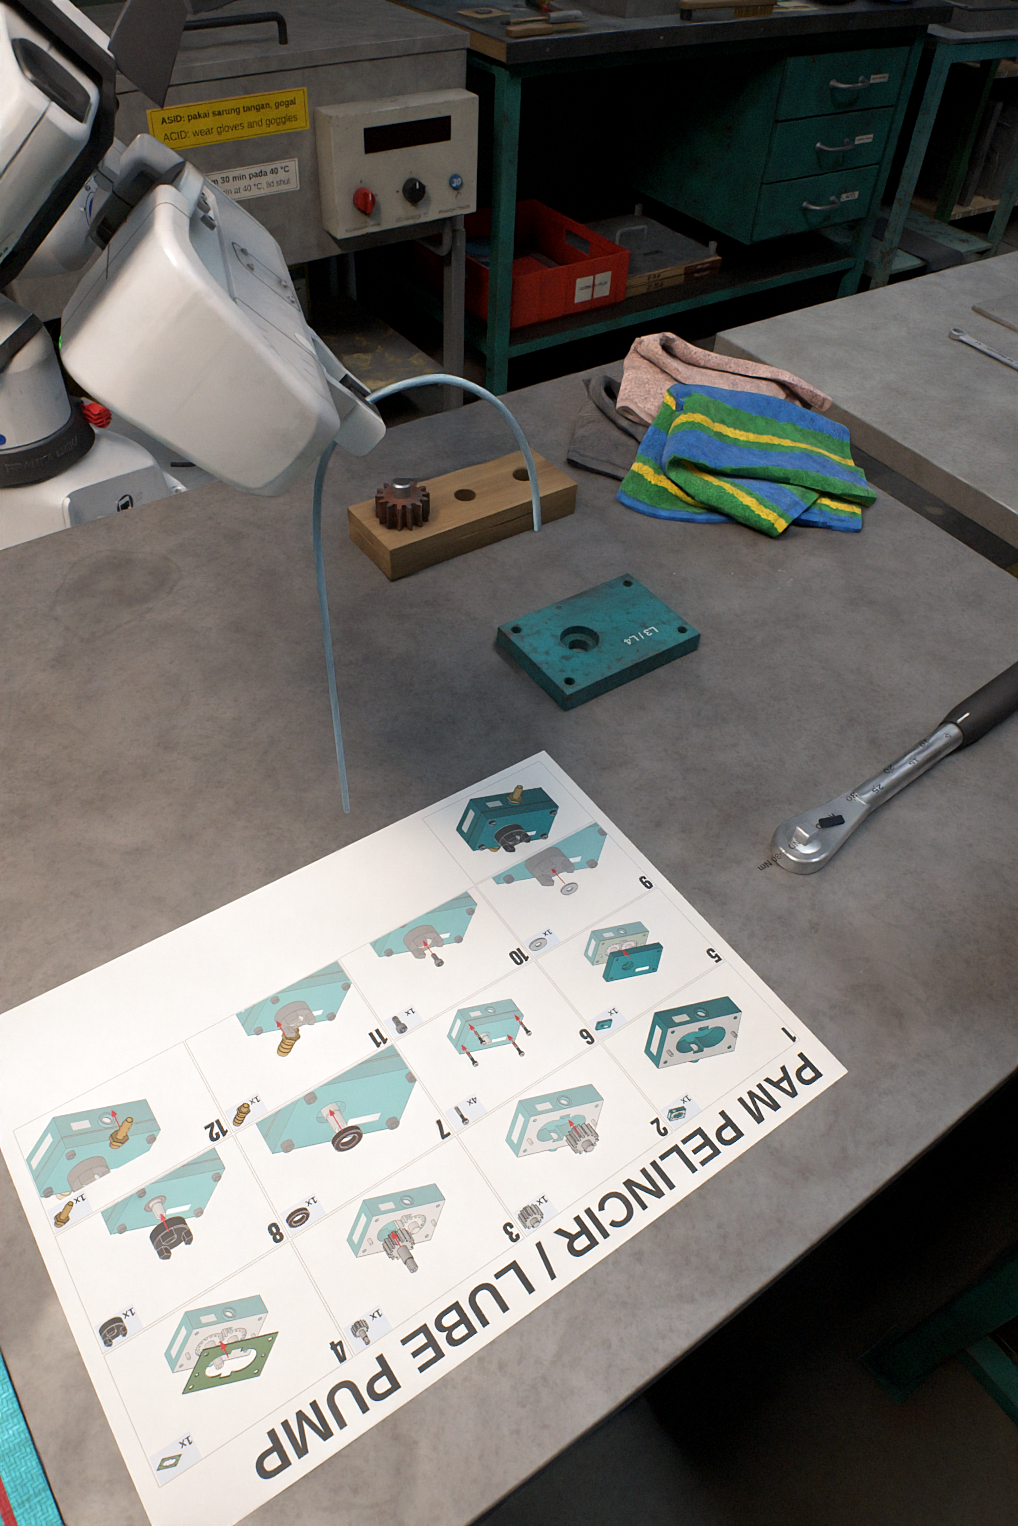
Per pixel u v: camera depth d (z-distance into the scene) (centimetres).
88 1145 46.3
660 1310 42.9
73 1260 42.9
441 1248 44.2
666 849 59.8
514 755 64.2
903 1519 107.0
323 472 42.3
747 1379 116.2
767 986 53.9
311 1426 39.2
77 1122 47.0
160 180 35.3
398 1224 44.8
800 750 65.8
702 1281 43.8
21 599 72.1
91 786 60.8
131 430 118.6
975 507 89.5
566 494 80.4
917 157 277.4
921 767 63.2
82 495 96.1
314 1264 43.4
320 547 45.0
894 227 292.1
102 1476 37.6
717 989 53.6
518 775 63.0
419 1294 42.8
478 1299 42.8
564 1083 49.7
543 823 60.6
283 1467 38.2
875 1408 114.5
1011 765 65.8
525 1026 51.6
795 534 82.1
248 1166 46.1
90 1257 43.0
